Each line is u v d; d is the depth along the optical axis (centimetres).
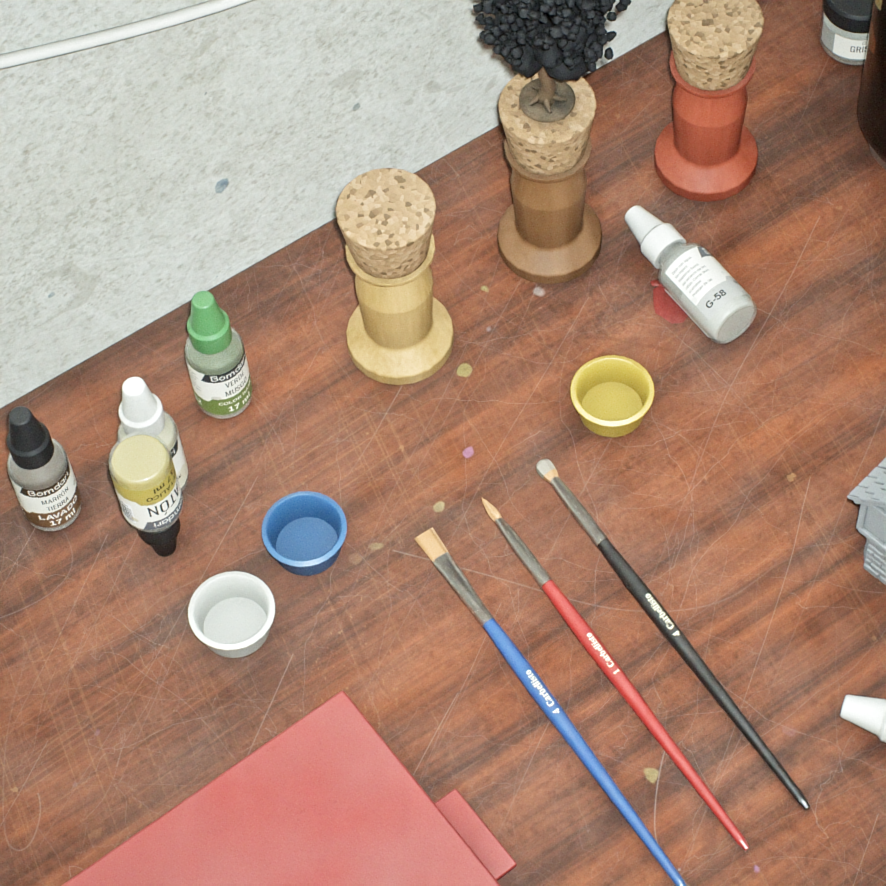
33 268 103.9
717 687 99.6
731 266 111.2
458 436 107.3
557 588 101.8
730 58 105.2
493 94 114.4
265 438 107.8
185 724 100.9
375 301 105.1
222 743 100.4
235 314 111.2
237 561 104.7
